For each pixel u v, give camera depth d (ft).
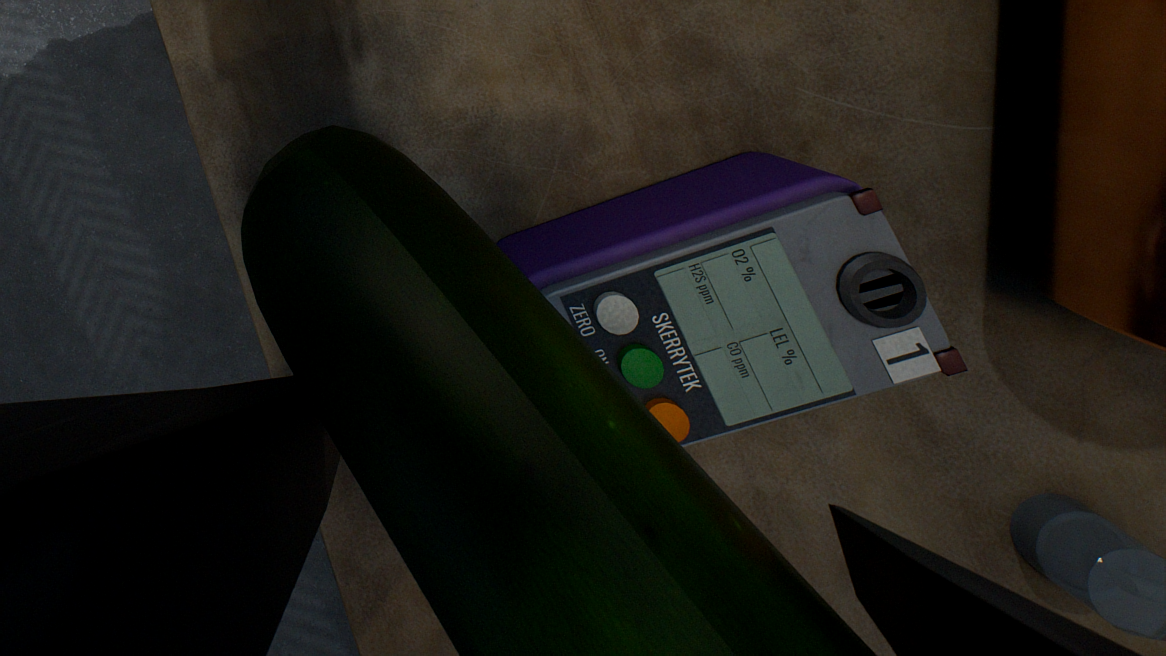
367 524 0.623
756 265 0.476
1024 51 0.545
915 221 0.554
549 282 0.515
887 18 0.565
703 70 0.590
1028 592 0.526
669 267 0.487
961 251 0.546
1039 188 0.517
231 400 0.198
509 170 0.616
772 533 0.561
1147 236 0.428
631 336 0.489
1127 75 0.446
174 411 0.177
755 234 0.477
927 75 0.557
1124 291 0.438
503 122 0.619
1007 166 0.544
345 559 0.626
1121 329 0.438
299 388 0.231
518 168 0.615
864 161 0.563
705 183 0.549
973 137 0.549
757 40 0.583
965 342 0.543
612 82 0.603
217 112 0.671
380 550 0.620
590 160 0.603
